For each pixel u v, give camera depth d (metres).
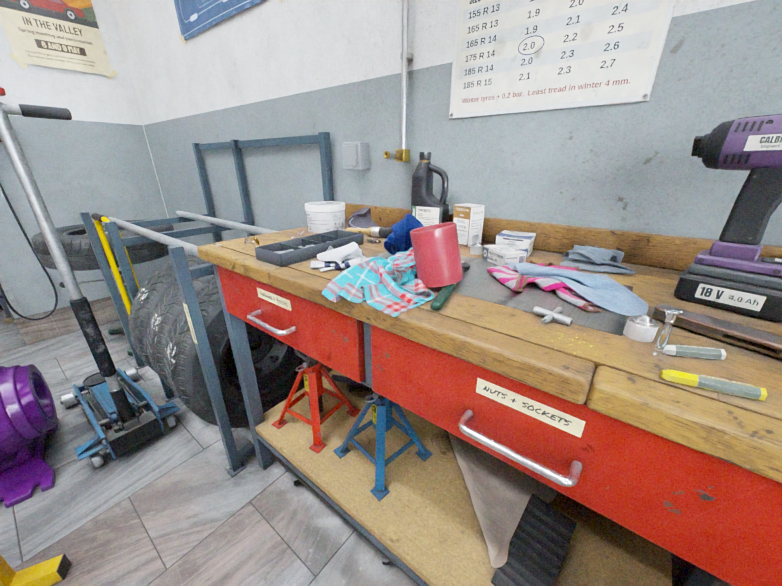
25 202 1.853
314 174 1.273
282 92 1.241
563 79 0.689
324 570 0.891
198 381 1.034
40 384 1.233
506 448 0.397
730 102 0.560
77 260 1.587
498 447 0.401
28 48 1.724
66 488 1.116
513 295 0.534
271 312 0.743
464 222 0.832
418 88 0.900
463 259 0.735
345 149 1.064
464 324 0.440
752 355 0.369
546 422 0.390
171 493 1.099
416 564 0.721
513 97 0.757
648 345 0.389
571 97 0.690
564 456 0.389
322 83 1.106
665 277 0.623
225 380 1.122
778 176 0.421
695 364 0.352
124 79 2.053
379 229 0.937
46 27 1.754
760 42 0.521
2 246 1.826
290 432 1.074
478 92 0.801
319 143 1.143
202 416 1.087
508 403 0.415
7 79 1.699
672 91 0.599
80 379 1.679
